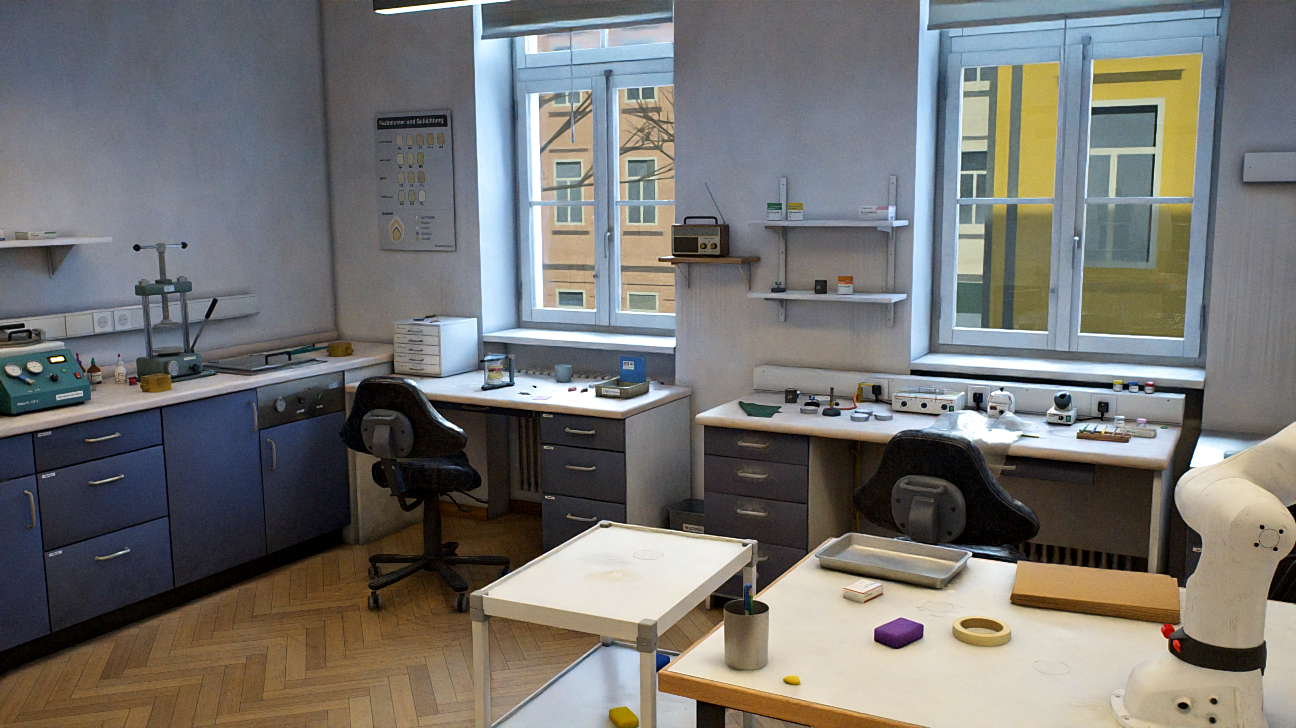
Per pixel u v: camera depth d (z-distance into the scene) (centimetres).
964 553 251.3
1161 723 173.6
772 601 230.3
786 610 225.3
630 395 494.1
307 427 522.8
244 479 492.2
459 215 574.4
